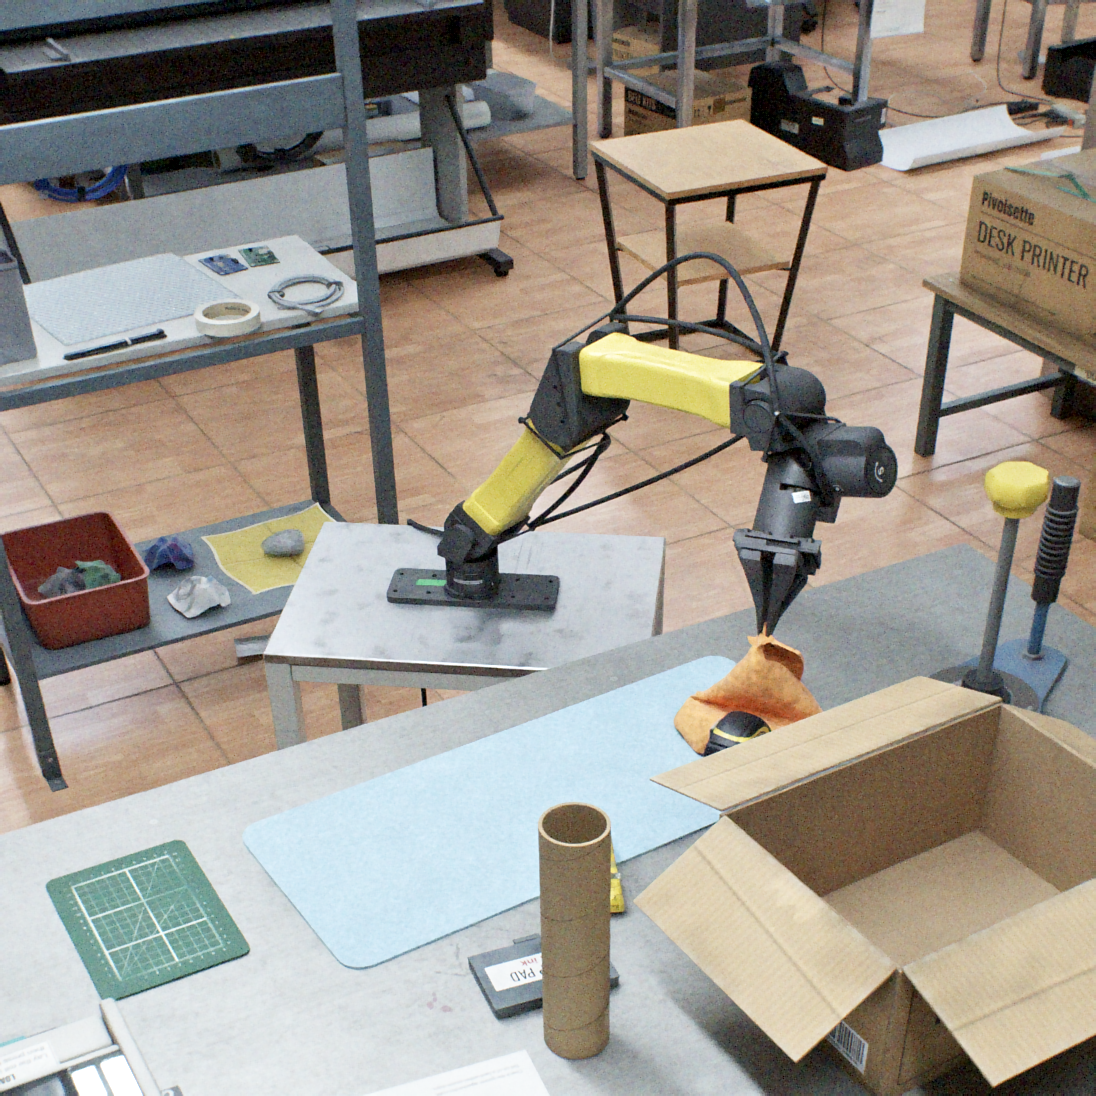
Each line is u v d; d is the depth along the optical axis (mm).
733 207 4389
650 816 1677
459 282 4861
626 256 4992
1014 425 4061
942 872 1599
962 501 3771
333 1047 1444
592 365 1769
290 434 4113
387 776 1738
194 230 4783
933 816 1597
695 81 5697
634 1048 1435
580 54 5279
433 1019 1468
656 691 1848
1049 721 1573
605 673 1884
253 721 3166
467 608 2107
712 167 4015
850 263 4907
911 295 4709
